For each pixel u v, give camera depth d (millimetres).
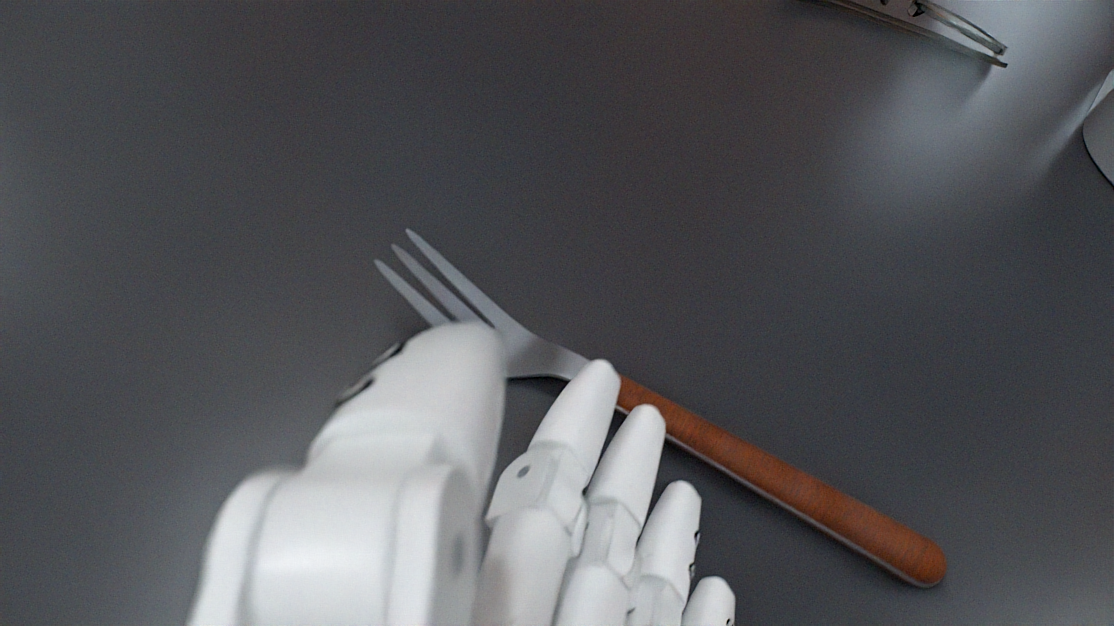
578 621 119
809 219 308
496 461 212
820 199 318
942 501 232
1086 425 264
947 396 261
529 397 227
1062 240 332
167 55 296
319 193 265
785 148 337
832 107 367
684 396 239
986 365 274
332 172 272
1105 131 374
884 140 357
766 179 320
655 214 292
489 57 338
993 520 232
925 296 292
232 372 214
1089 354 288
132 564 177
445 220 268
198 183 257
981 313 291
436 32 342
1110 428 266
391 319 236
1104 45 472
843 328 272
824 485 211
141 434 197
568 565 131
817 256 295
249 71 299
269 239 247
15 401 197
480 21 355
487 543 196
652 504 213
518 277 258
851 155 344
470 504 50
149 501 187
